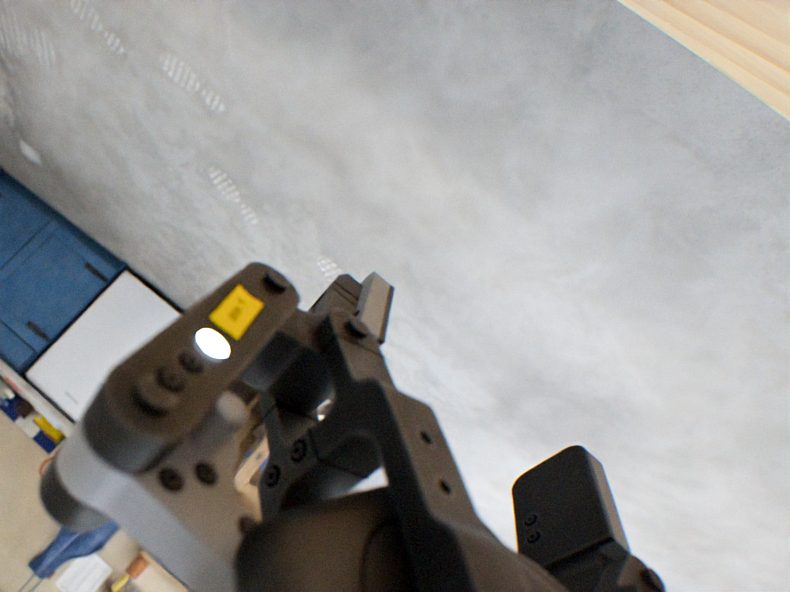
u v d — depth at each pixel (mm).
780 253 760
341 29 1050
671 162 790
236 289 89
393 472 74
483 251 1224
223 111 1510
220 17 1243
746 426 1014
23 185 3137
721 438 1080
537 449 1611
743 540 1227
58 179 2726
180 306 2925
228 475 73
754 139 686
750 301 845
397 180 1258
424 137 1110
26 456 3351
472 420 1765
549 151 931
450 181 1147
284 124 1384
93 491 70
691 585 1499
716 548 1317
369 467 92
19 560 3226
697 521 1303
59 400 2816
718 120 703
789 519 1083
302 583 59
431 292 1466
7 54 2070
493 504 2062
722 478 1150
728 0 189
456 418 1829
